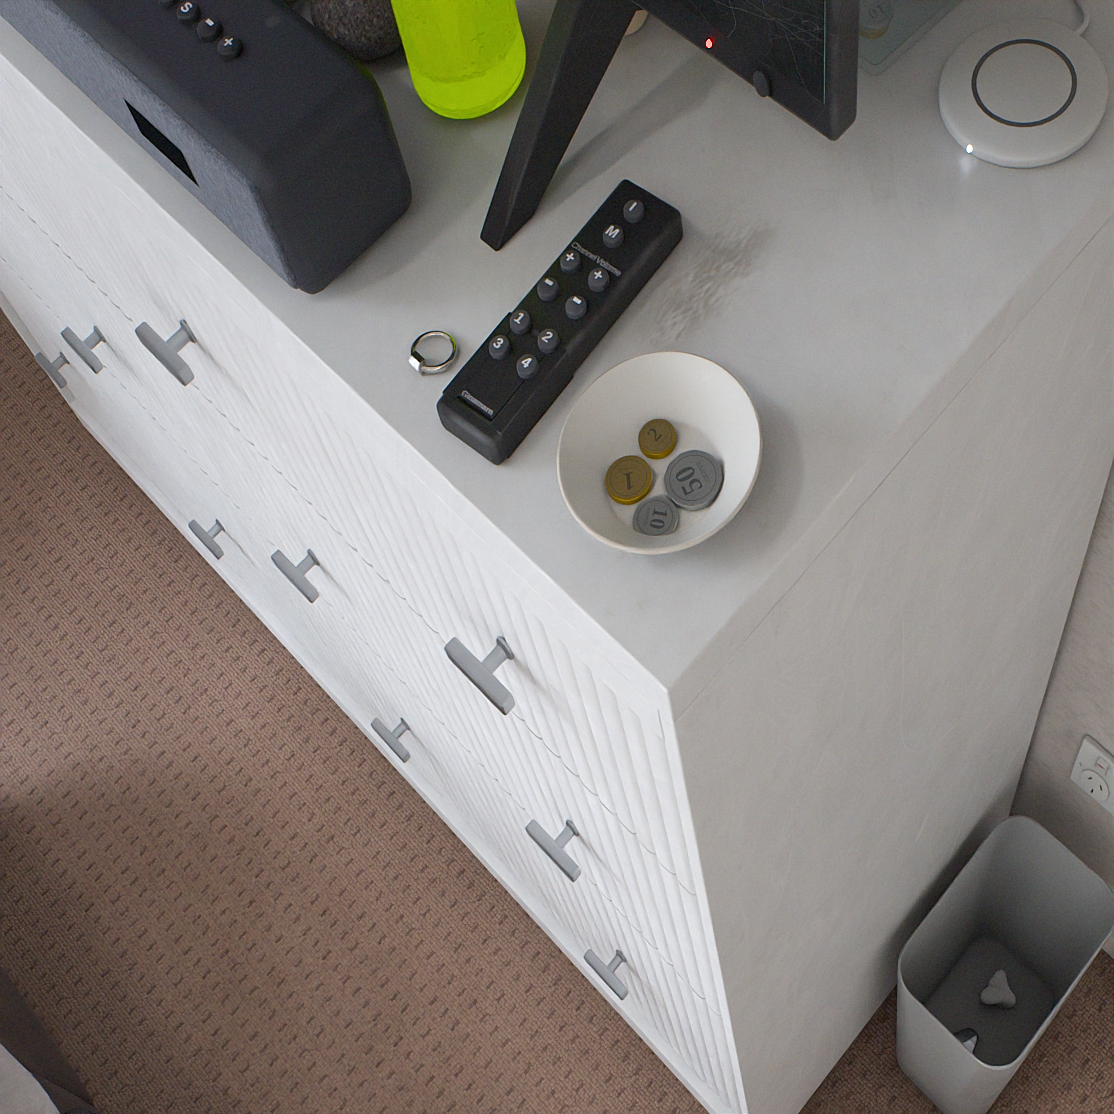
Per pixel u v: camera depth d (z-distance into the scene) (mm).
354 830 1636
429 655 975
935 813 1094
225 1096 1525
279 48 590
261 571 1437
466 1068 1511
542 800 1005
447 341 616
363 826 1637
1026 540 845
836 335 596
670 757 597
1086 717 1197
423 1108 1498
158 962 1595
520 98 670
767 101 653
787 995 1031
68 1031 1573
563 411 594
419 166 659
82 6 616
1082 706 1190
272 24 597
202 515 1525
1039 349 663
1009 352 631
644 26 681
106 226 860
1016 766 1274
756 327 602
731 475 556
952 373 589
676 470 563
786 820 768
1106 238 650
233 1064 1539
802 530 559
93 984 1592
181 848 1649
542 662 717
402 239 642
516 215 629
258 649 1747
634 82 667
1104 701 1157
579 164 649
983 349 603
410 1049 1525
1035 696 1155
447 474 587
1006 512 775
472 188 650
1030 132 617
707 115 654
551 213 639
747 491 538
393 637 1051
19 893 1647
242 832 1649
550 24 598
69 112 698
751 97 655
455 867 1605
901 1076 1461
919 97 645
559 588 560
